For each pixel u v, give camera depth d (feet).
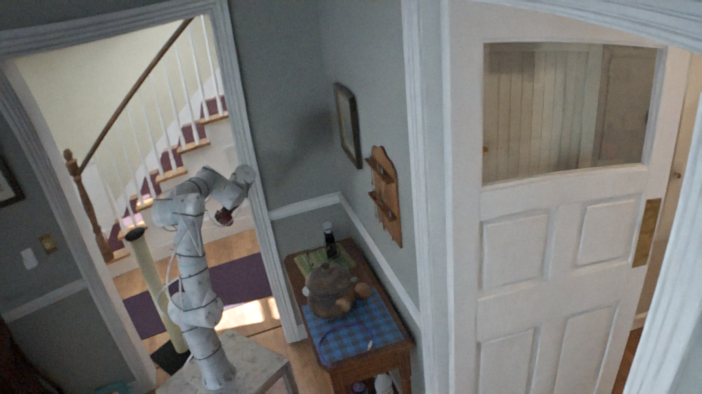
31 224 6.223
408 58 3.664
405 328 7.087
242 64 6.219
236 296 11.592
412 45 3.521
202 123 11.003
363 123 5.765
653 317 2.193
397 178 5.222
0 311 6.831
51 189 6.013
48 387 8.338
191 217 4.932
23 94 5.179
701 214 1.673
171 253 13.227
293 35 6.207
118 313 8.228
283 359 6.841
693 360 2.064
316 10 6.041
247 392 6.447
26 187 5.819
